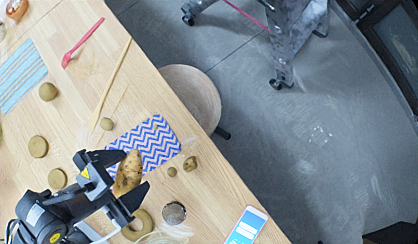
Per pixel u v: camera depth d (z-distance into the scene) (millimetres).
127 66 887
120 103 876
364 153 1655
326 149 1658
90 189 402
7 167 855
